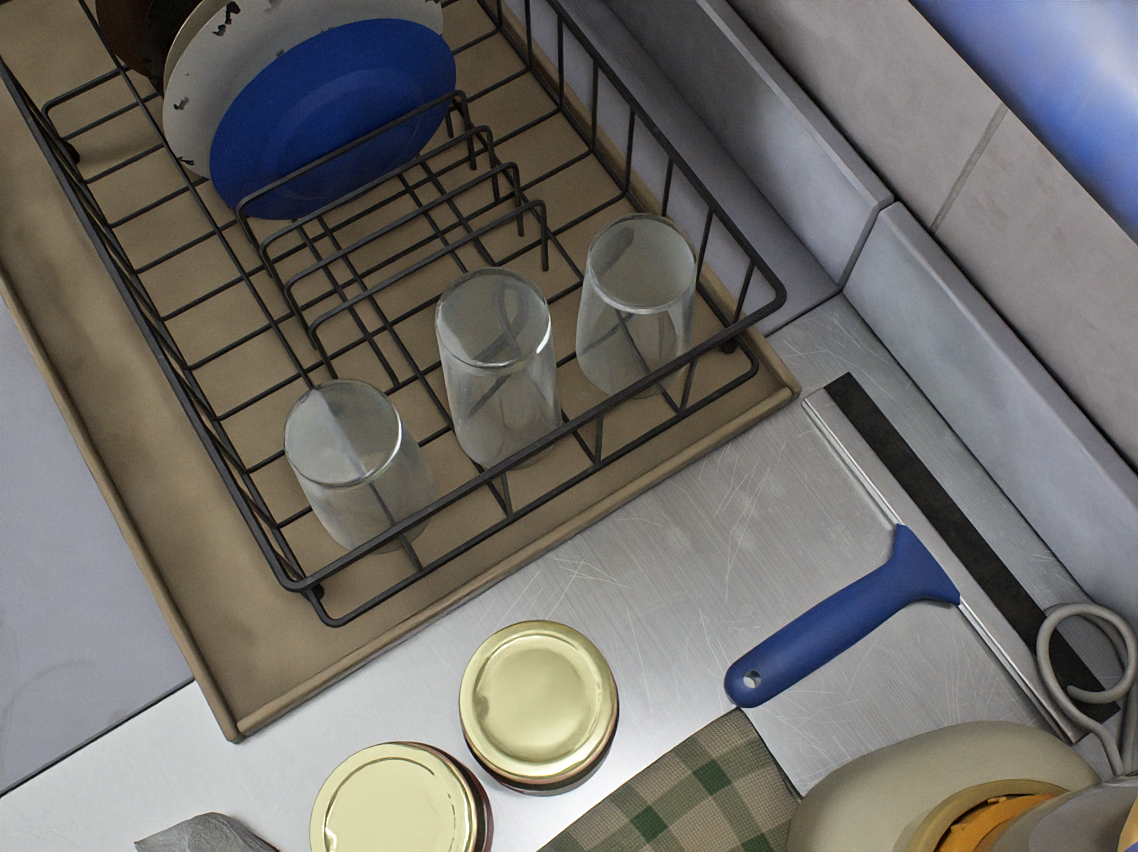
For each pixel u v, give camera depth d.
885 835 0.515
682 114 0.787
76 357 0.716
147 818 0.620
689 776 0.611
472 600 0.663
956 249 0.628
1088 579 0.651
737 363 0.712
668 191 0.668
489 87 0.764
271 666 0.645
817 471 0.691
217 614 0.656
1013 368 0.608
